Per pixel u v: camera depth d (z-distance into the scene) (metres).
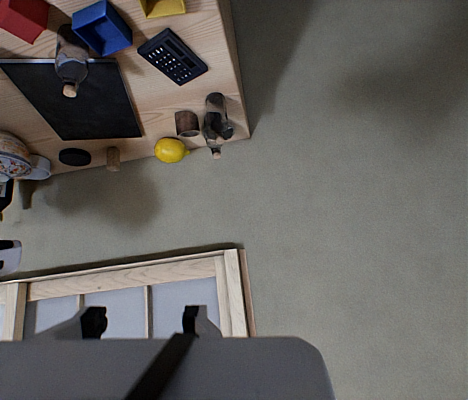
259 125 0.774
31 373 0.126
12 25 0.353
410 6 0.807
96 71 0.477
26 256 0.769
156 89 0.549
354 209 0.675
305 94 0.779
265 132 0.765
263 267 0.669
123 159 0.789
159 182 0.771
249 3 0.898
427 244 0.631
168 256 0.710
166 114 0.625
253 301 0.651
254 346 0.142
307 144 0.738
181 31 0.438
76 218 0.778
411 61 0.759
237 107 0.632
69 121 0.591
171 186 0.762
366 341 0.597
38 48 0.435
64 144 0.686
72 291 0.734
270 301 0.646
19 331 0.708
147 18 0.382
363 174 0.695
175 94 0.568
